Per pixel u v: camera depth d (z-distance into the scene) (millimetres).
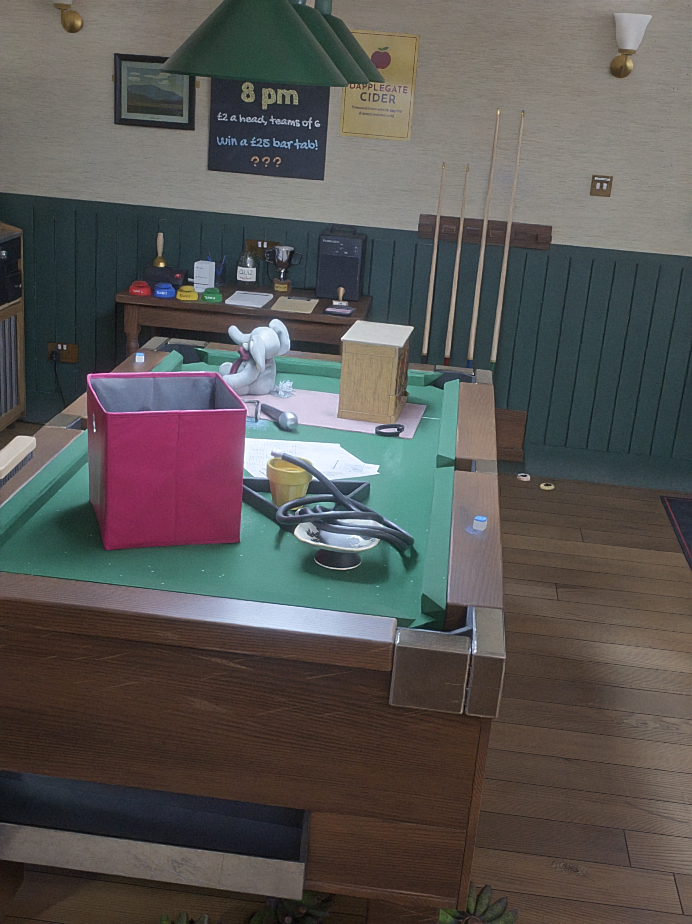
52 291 5135
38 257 5090
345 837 1997
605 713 3273
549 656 3570
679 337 4912
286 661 1895
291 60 1940
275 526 2376
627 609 3934
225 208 4932
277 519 2286
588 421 5074
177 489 2204
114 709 1960
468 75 4652
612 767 3018
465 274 4918
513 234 4807
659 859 2673
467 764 1923
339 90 4723
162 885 2459
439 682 1866
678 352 4933
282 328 3268
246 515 2420
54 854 2032
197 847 2001
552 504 4846
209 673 1917
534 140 4708
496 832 2721
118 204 4967
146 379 2382
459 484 2588
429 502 2577
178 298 4597
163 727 1962
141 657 1921
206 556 2209
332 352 5093
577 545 4440
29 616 1906
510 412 5079
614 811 2836
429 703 1881
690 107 4605
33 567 2013
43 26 4762
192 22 4696
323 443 2912
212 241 4985
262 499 2425
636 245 4804
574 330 4949
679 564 4342
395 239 4893
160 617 1881
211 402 2446
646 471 5116
